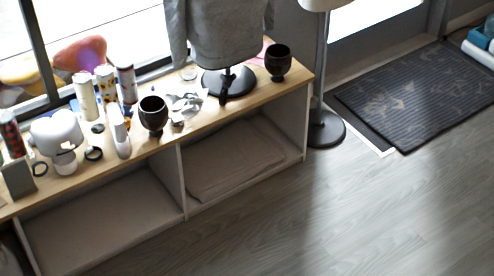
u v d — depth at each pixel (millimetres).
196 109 2767
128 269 2867
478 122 3527
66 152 2435
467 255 2886
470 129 3487
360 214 3071
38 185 2470
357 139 3448
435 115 3564
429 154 3355
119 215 3009
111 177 3155
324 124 3495
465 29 4180
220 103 2753
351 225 3023
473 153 3354
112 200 3077
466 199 3126
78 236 2923
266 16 2799
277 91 2855
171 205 3047
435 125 3501
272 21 2832
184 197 2937
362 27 3766
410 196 3147
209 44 2586
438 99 3666
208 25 2517
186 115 2747
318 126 3472
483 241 2940
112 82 2512
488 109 3604
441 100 3659
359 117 3564
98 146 2621
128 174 3200
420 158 3335
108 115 2512
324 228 3013
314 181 3232
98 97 2820
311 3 2816
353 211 3085
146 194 3101
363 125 3532
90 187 3112
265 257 2900
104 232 2937
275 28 3205
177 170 2820
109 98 2551
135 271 2859
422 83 3774
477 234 2970
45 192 2443
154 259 2904
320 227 3018
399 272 2827
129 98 2619
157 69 2957
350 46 3797
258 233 3000
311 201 3136
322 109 3607
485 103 3626
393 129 3486
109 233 2932
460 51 4012
